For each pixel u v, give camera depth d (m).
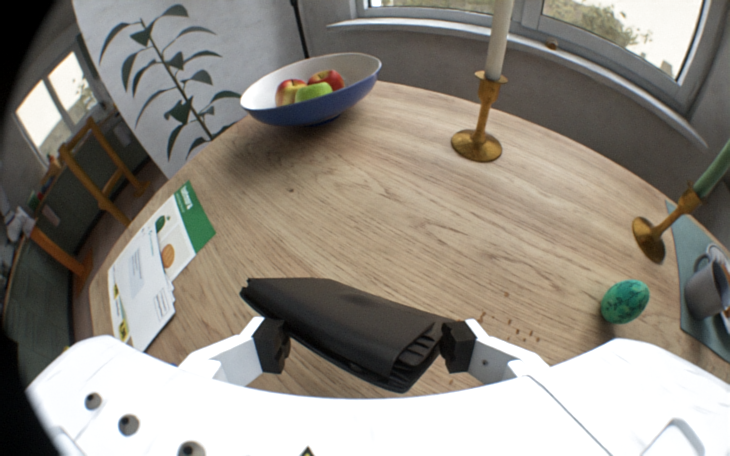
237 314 0.200
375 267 0.231
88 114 0.942
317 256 0.240
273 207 0.284
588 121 0.648
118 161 1.171
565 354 0.166
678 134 0.403
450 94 0.922
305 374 0.170
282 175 0.320
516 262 0.227
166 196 0.319
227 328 0.190
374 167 0.318
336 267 0.232
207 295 0.211
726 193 0.279
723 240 0.278
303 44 0.794
